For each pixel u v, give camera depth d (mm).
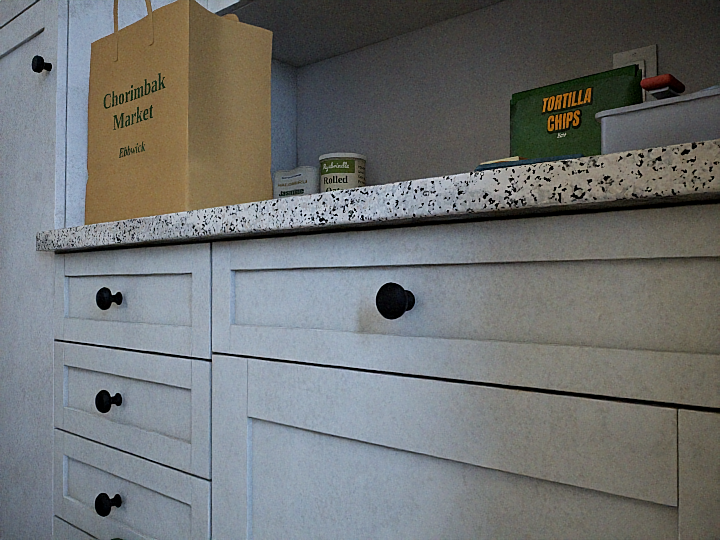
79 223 1120
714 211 417
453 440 548
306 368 669
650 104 450
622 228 457
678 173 402
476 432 533
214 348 776
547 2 1126
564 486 490
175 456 828
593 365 469
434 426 561
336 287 653
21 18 1204
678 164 402
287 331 690
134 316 917
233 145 989
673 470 431
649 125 455
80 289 1031
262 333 717
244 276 752
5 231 1253
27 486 1163
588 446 470
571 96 851
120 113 1018
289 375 687
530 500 508
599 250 468
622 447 454
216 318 774
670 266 442
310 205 623
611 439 459
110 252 952
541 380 496
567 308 491
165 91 936
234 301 763
